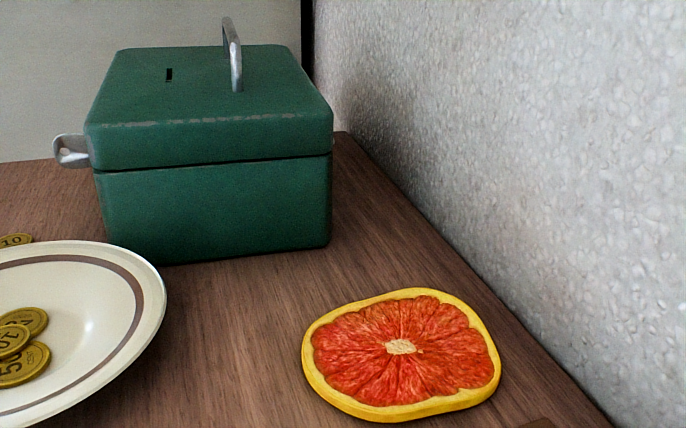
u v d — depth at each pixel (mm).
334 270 284
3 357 213
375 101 396
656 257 178
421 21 312
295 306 257
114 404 204
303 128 263
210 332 240
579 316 217
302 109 262
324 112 264
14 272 252
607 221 196
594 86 193
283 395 210
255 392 211
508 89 242
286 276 278
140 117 246
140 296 235
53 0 437
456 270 287
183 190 263
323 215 290
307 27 546
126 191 256
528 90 229
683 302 170
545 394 215
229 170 264
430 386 208
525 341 241
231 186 268
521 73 231
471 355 226
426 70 314
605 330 204
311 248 302
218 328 243
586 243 208
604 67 188
